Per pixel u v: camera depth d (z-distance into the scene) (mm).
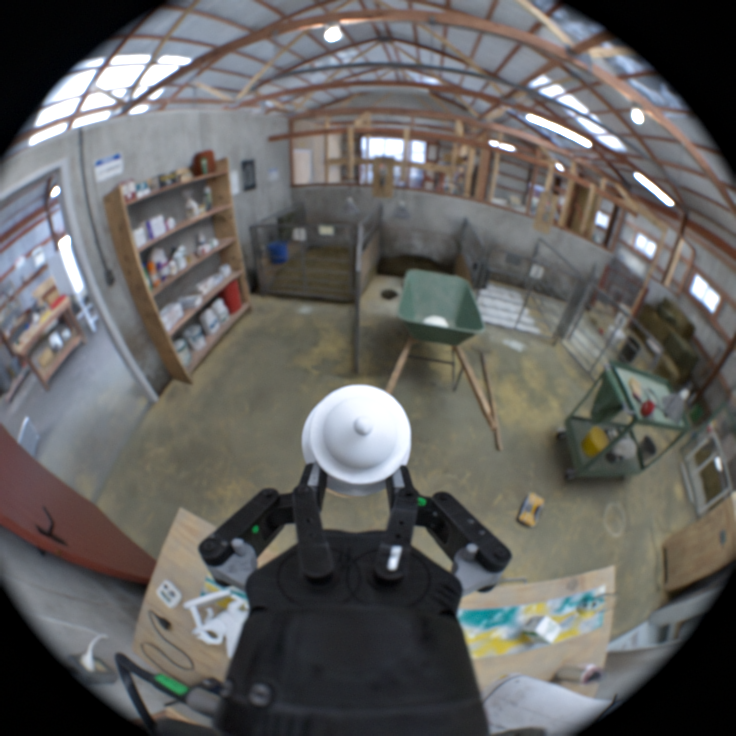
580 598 386
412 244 3732
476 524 104
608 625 258
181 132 1189
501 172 7573
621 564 877
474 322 1836
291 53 2499
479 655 341
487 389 2152
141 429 1690
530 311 3207
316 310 2923
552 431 1824
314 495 129
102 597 352
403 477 156
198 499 1380
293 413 1932
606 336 2806
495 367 2354
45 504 374
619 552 957
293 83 4209
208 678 219
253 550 93
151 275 1435
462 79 3613
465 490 1526
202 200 1865
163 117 914
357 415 143
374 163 2925
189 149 1390
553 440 1760
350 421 141
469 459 1687
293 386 2120
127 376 2105
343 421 142
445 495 126
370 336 2607
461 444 1775
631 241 3724
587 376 2314
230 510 1365
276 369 2250
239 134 1869
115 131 606
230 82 2868
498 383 2206
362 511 1438
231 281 2565
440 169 2884
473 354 2474
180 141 1243
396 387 2147
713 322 1376
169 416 1819
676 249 2069
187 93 2406
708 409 1485
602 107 1298
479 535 96
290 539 1286
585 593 392
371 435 139
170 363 1932
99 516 928
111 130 567
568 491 1430
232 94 3518
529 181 7315
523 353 2529
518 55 1397
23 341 1261
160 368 1930
